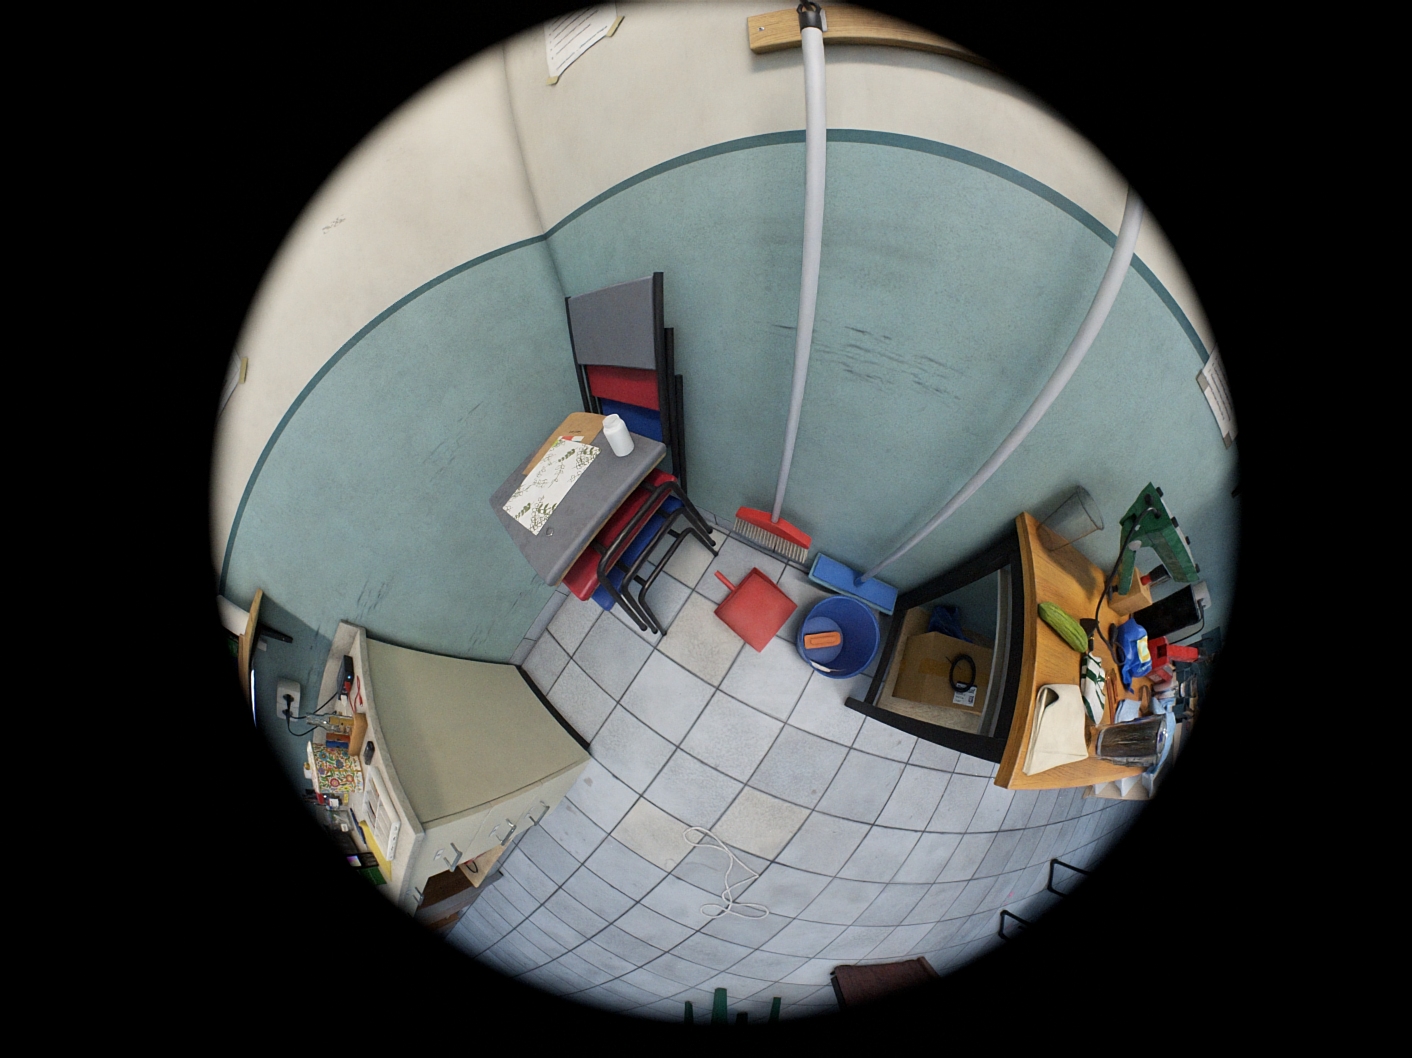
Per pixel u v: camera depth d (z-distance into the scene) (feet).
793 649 2.746
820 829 1.264
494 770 0.766
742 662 2.708
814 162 0.293
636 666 2.708
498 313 1.116
